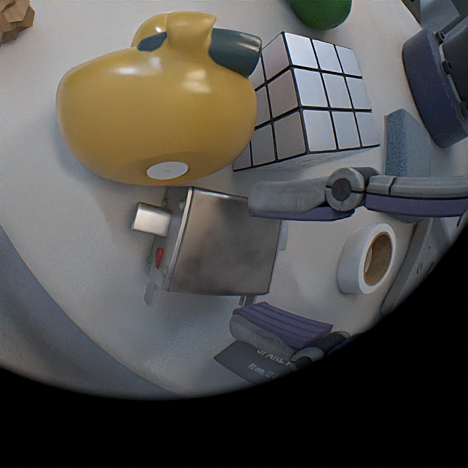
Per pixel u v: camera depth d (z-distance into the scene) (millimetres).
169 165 81
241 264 78
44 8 155
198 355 64
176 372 55
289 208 63
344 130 93
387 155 154
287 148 94
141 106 76
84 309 73
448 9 1425
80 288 79
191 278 72
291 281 95
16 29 137
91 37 153
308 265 102
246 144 88
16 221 89
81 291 78
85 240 93
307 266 101
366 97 108
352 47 222
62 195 102
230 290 70
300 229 115
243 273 75
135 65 83
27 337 70
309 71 106
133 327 72
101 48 150
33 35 143
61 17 154
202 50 81
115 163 79
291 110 98
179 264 74
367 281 79
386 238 101
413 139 147
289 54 108
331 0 176
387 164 148
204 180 123
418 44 228
